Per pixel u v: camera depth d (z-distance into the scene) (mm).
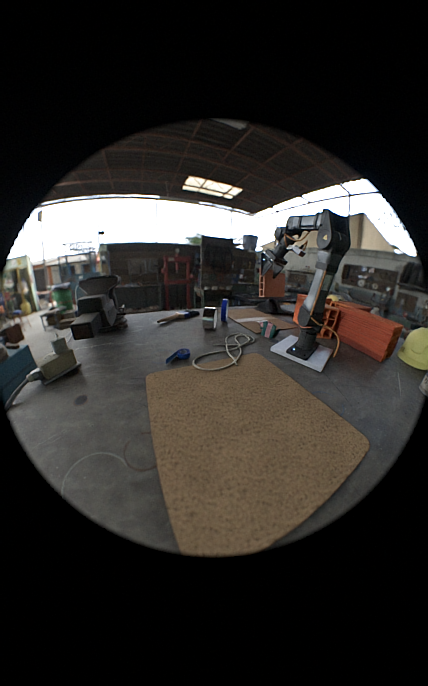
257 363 471
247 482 179
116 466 186
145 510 138
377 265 2945
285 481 176
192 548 101
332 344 634
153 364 448
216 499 158
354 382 386
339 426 254
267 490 167
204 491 167
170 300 4474
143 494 157
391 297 2788
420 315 2186
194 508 146
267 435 252
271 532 116
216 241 2319
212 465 203
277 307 1057
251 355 515
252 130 1958
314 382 394
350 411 291
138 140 2168
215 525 128
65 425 227
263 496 160
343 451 205
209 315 668
